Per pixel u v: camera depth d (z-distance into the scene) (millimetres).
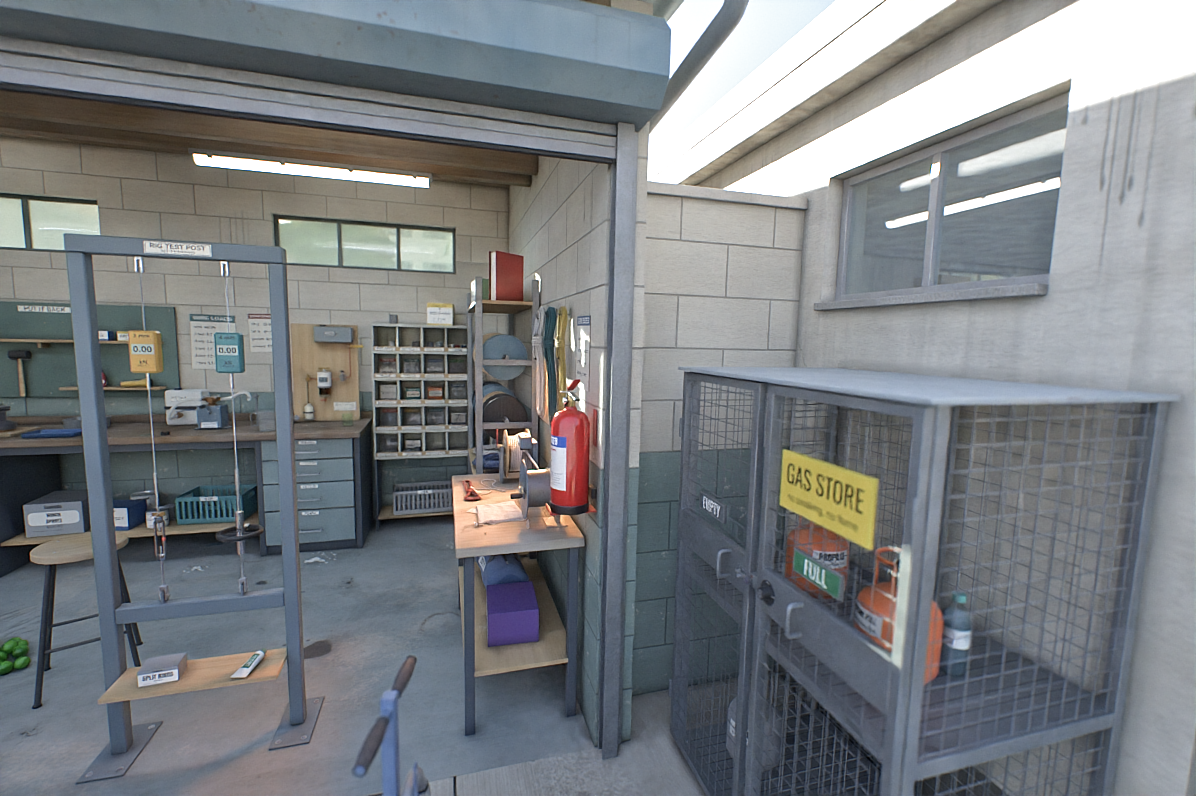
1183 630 1162
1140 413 1188
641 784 1923
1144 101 1217
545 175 2964
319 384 4140
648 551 2340
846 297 2222
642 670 2400
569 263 2420
